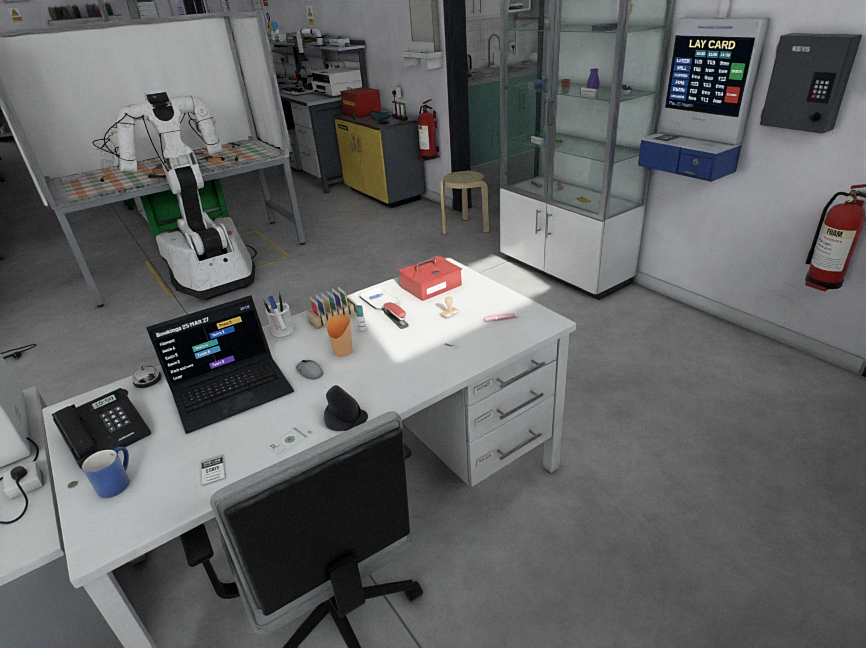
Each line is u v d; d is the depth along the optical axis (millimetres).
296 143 6346
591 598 1863
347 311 2076
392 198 5183
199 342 1754
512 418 2008
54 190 3766
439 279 2164
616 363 2964
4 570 1400
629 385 2801
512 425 2019
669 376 2842
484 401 1861
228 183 6286
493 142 6166
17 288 4246
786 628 1740
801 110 2475
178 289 3887
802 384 2724
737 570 1916
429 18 4369
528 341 1878
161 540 1296
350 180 5628
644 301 3494
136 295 4016
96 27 3806
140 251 4725
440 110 4760
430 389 1690
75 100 3934
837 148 2499
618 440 2479
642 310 3404
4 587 1401
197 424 1600
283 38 6425
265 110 4361
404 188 5218
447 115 4706
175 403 1692
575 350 3089
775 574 1895
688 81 2865
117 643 1675
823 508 2108
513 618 1822
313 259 4359
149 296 3989
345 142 5418
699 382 2786
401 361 1825
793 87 2468
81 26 3763
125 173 4026
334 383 1746
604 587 1894
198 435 1578
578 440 2495
